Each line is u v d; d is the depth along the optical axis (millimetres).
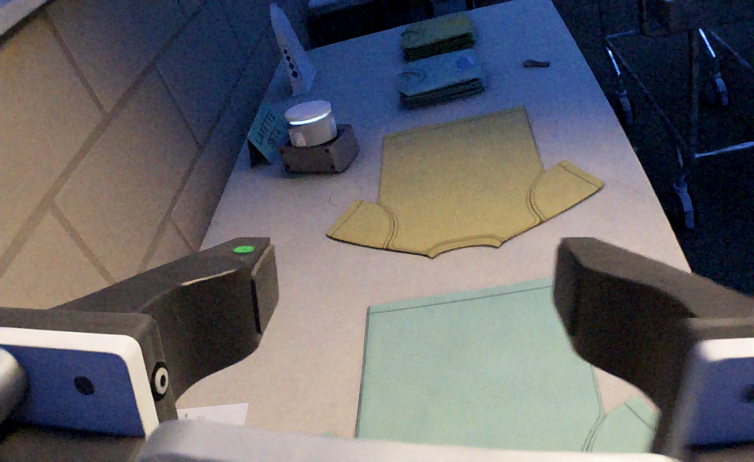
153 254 922
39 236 683
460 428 598
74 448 67
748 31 2328
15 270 635
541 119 987
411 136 1062
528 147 928
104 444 68
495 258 776
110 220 828
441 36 1280
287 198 1042
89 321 73
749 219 1568
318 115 992
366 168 1036
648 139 1987
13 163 657
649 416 535
